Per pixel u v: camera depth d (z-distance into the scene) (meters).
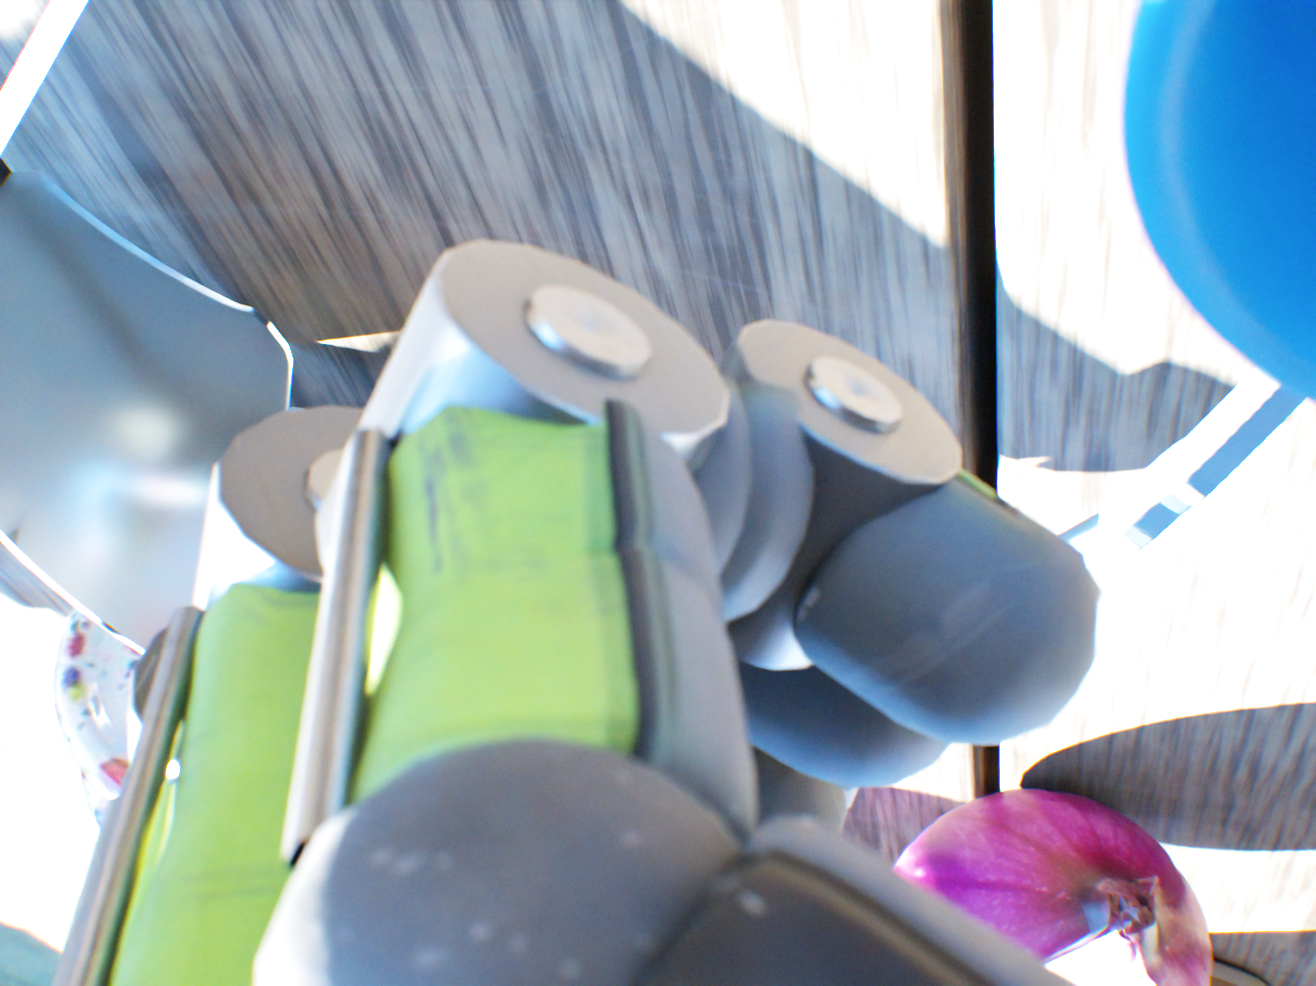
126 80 0.215
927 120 0.185
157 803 0.074
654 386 0.069
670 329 0.074
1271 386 0.186
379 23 0.194
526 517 0.059
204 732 0.074
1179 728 0.305
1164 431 0.225
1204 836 0.348
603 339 0.069
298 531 0.081
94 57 0.213
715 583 0.061
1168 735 0.309
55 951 6.110
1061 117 0.180
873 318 0.220
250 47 0.203
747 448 0.073
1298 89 0.058
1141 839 0.322
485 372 0.064
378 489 0.064
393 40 0.196
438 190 0.219
